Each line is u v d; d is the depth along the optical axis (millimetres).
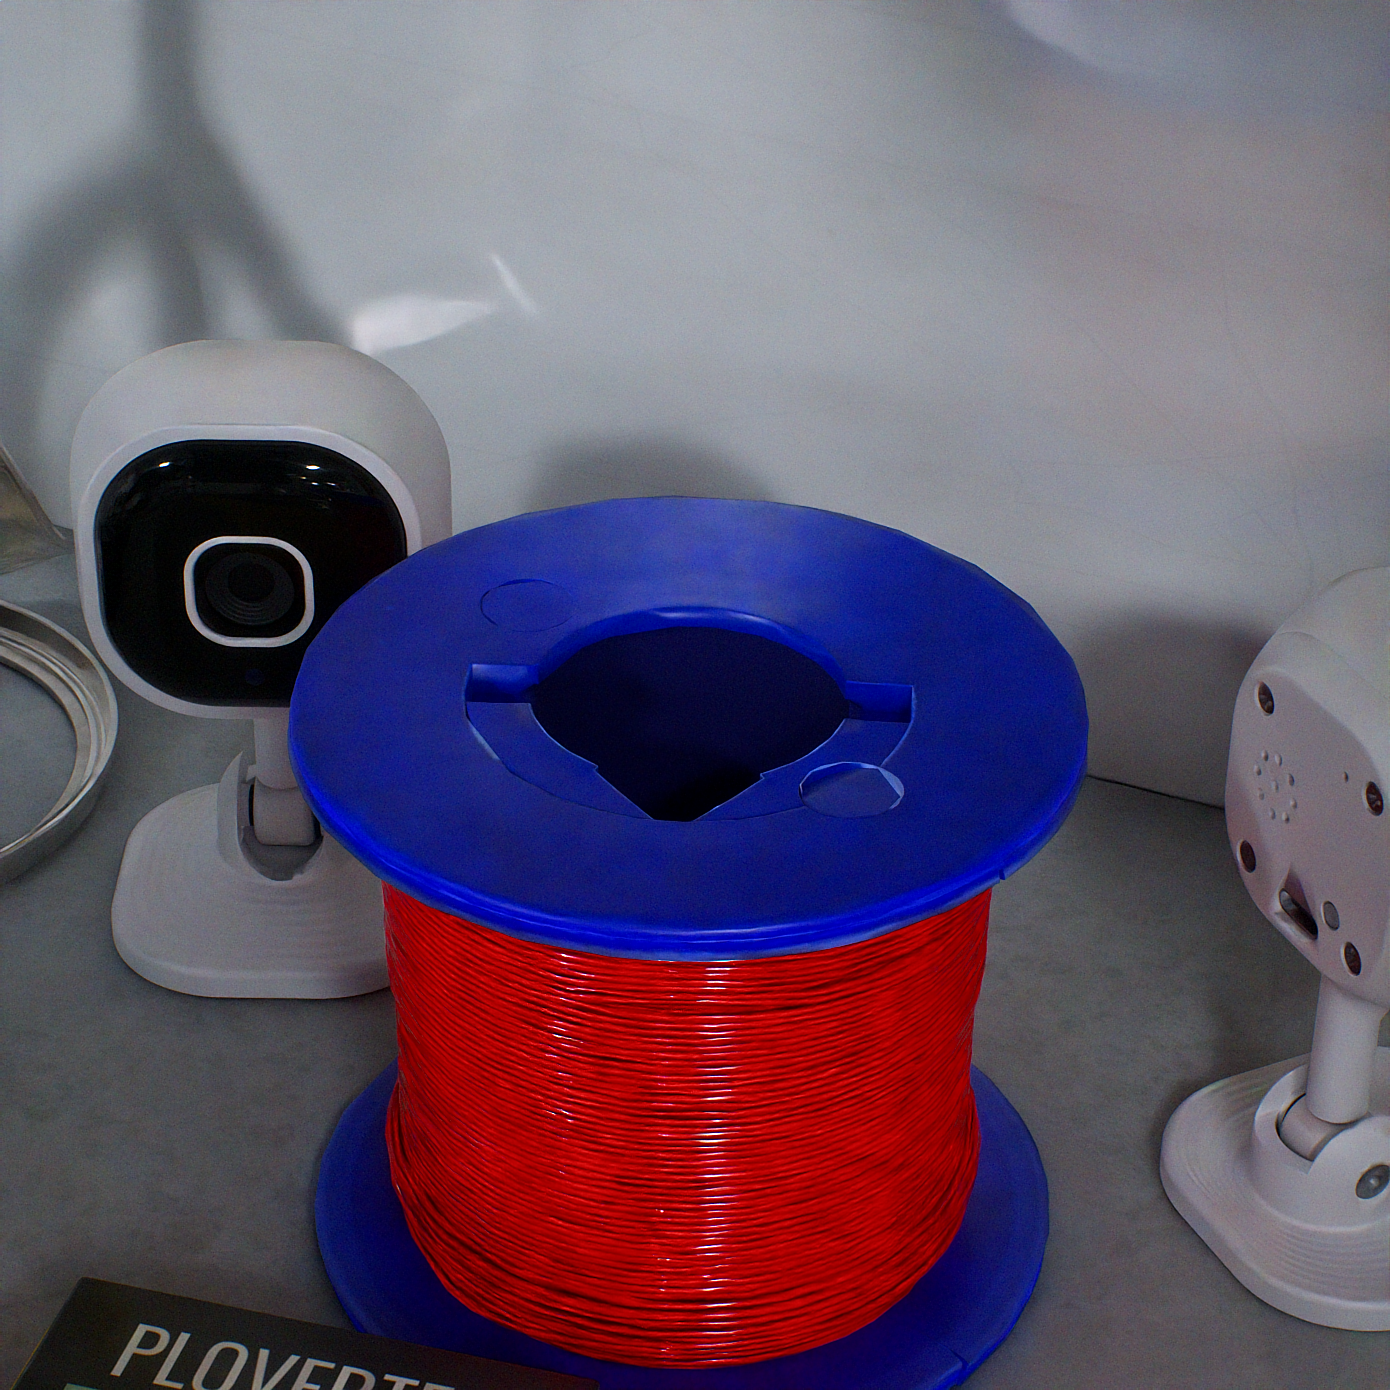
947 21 515
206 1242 477
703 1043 420
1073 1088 505
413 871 408
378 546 486
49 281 604
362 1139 487
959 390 544
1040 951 530
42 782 564
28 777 565
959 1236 472
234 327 593
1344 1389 456
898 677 441
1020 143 519
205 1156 491
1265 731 450
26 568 617
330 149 568
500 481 587
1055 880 545
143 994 520
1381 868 432
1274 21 495
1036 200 523
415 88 556
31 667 588
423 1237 460
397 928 440
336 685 438
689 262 552
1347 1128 468
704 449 568
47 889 541
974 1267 467
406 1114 460
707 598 455
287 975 517
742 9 527
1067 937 533
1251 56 499
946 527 557
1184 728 558
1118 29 505
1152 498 540
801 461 562
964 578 460
